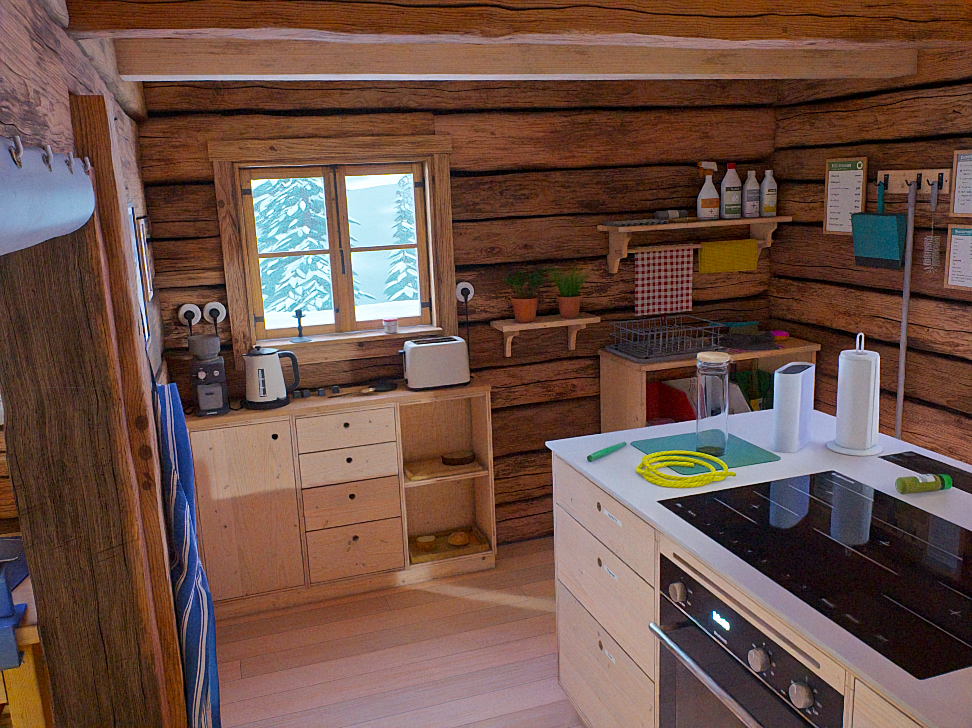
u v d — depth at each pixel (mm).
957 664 1320
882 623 1447
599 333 3916
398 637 3194
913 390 3372
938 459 2233
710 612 1753
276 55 2457
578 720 2663
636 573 2070
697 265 4021
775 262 4107
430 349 3435
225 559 3306
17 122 1016
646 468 2223
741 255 3929
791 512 1928
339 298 3552
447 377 3477
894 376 3459
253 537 3325
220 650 3156
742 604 1662
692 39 2025
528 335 3802
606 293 3893
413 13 1780
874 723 1320
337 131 3372
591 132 3716
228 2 1664
